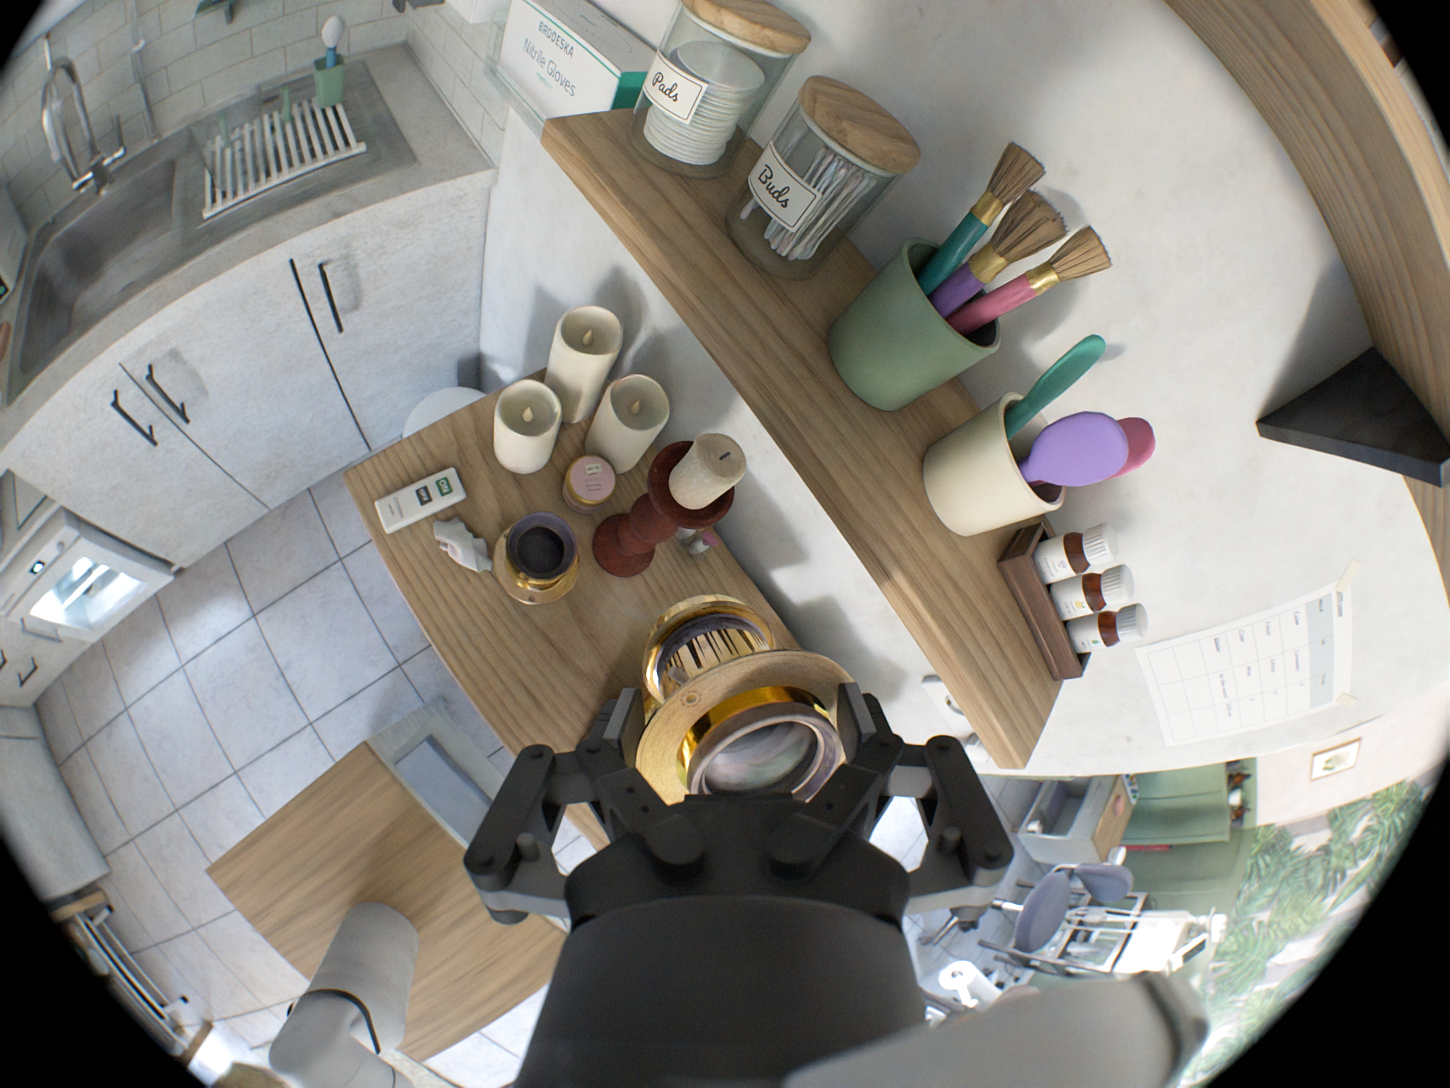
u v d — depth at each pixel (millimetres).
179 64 323
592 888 84
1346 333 95
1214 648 225
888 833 1380
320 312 663
